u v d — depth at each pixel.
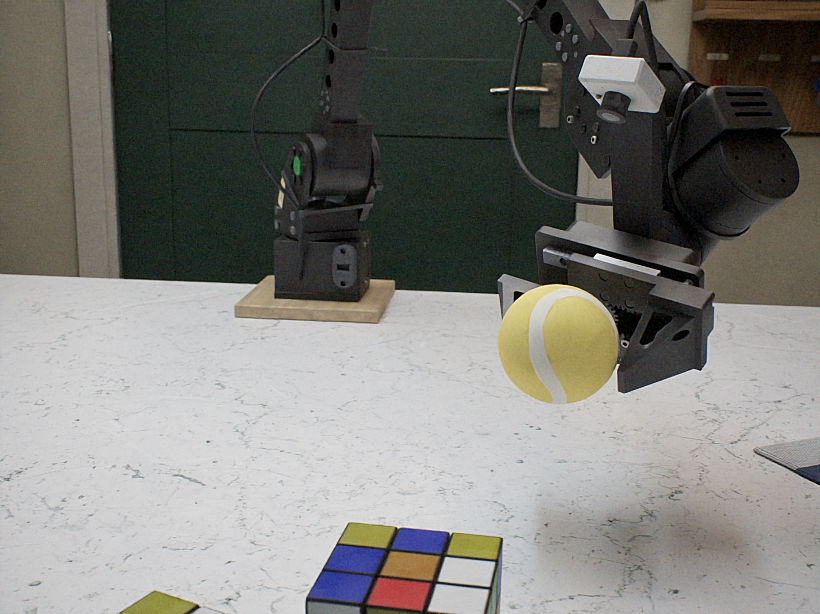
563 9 0.725
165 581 0.563
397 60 2.143
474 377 0.937
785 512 0.667
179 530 0.624
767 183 0.594
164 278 2.311
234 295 1.238
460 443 0.775
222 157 2.236
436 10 2.115
